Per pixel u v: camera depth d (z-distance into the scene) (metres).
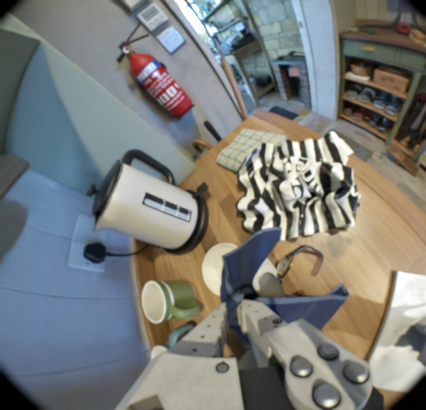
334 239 0.160
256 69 1.675
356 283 0.115
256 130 0.345
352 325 0.090
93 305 0.161
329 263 0.151
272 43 1.024
